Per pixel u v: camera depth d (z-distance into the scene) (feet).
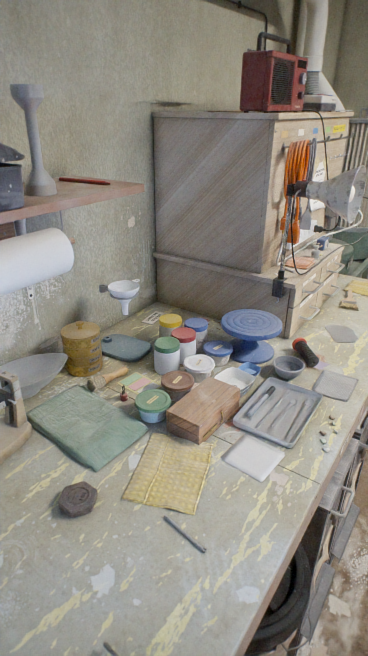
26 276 2.729
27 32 3.150
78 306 4.330
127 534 2.475
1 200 2.405
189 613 2.090
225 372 3.785
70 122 3.666
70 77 3.549
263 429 3.283
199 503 2.671
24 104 2.656
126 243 4.677
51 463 2.964
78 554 2.363
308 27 5.830
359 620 4.912
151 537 2.458
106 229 4.367
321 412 3.476
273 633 2.591
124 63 3.982
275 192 4.208
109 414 3.377
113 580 2.232
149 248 5.037
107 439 3.104
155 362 3.941
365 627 4.846
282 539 2.451
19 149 3.345
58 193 2.968
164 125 4.436
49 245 2.848
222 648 1.956
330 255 5.029
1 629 2.022
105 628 2.028
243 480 2.838
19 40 3.117
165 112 4.352
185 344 4.010
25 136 3.357
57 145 3.620
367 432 4.667
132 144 4.349
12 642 1.973
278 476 2.867
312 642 4.705
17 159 2.391
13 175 2.417
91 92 3.763
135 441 3.163
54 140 3.583
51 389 3.739
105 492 2.744
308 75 6.047
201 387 3.437
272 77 3.786
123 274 4.774
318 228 5.115
